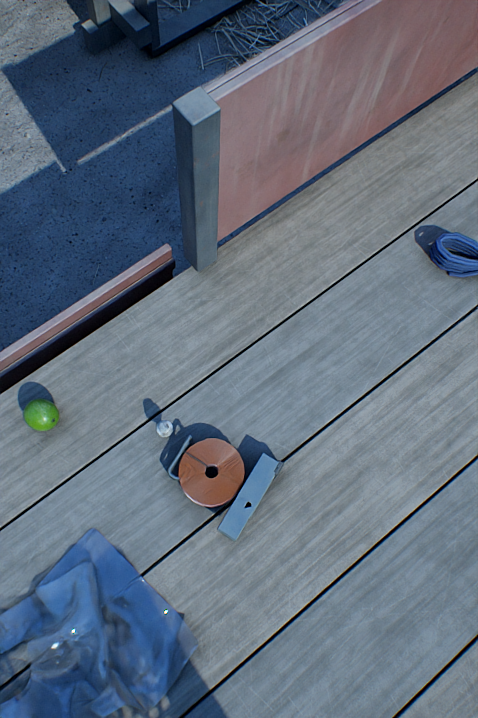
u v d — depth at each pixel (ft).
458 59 4.225
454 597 3.343
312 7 7.863
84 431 3.587
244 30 7.699
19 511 3.427
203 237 3.590
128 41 7.623
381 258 4.029
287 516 3.458
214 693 3.154
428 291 3.958
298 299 3.913
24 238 6.662
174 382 3.703
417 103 4.372
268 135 3.348
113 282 3.959
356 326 3.861
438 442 3.627
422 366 3.784
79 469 3.520
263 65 2.859
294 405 3.676
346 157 7.140
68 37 7.617
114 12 7.106
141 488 3.486
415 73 3.951
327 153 4.042
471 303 3.937
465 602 3.336
